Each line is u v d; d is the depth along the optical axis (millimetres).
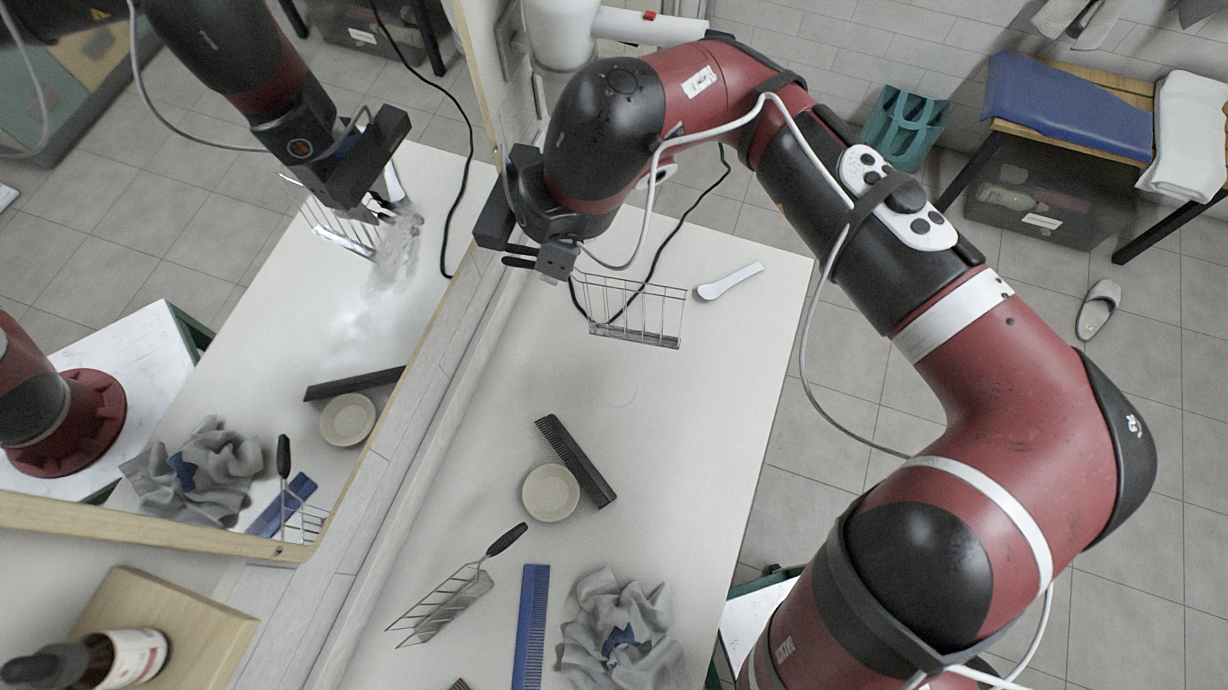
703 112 506
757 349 1050
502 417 1001
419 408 859
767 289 1096
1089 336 1986
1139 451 380
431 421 916
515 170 638
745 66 510
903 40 1986
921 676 361
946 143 2280
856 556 377
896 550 351
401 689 848
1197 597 1690
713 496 953
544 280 704
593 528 934
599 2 676
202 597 435
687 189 2216
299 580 688
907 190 453
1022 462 366
